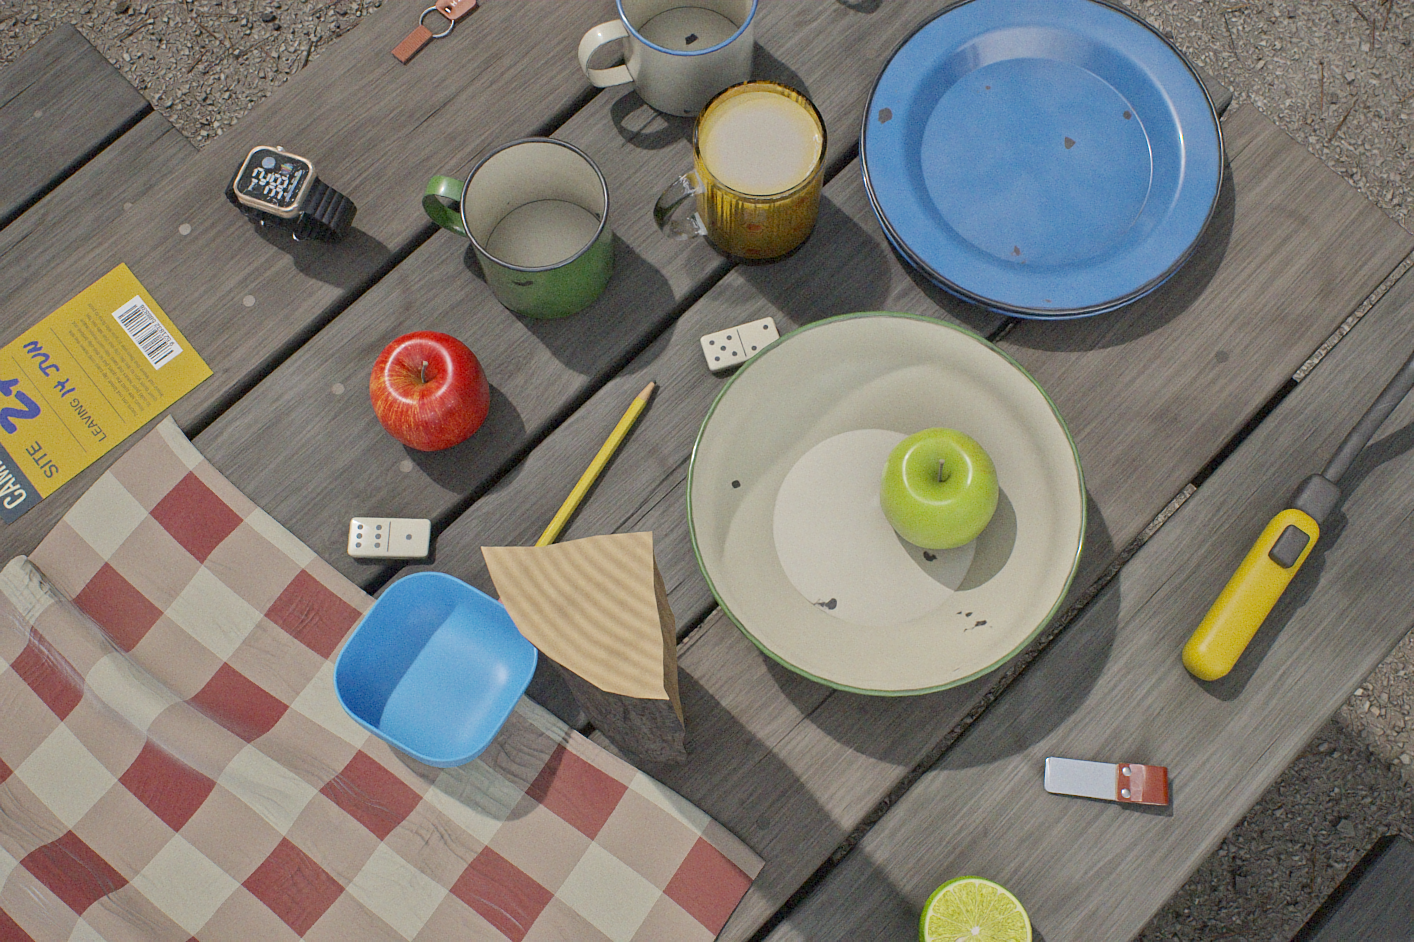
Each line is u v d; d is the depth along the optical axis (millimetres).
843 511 929
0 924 859
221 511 929
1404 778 1625
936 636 892
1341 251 984
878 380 931
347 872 868
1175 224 959
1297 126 1852
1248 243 986
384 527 920
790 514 929
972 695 900
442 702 884
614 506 933
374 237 985
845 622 909
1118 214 980
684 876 868
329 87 1016
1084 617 914
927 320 893
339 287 974
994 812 880
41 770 884
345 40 1027
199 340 963
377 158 1001
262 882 866
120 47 1878
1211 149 973
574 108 1022
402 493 935
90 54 1375
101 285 973
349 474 938
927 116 998
